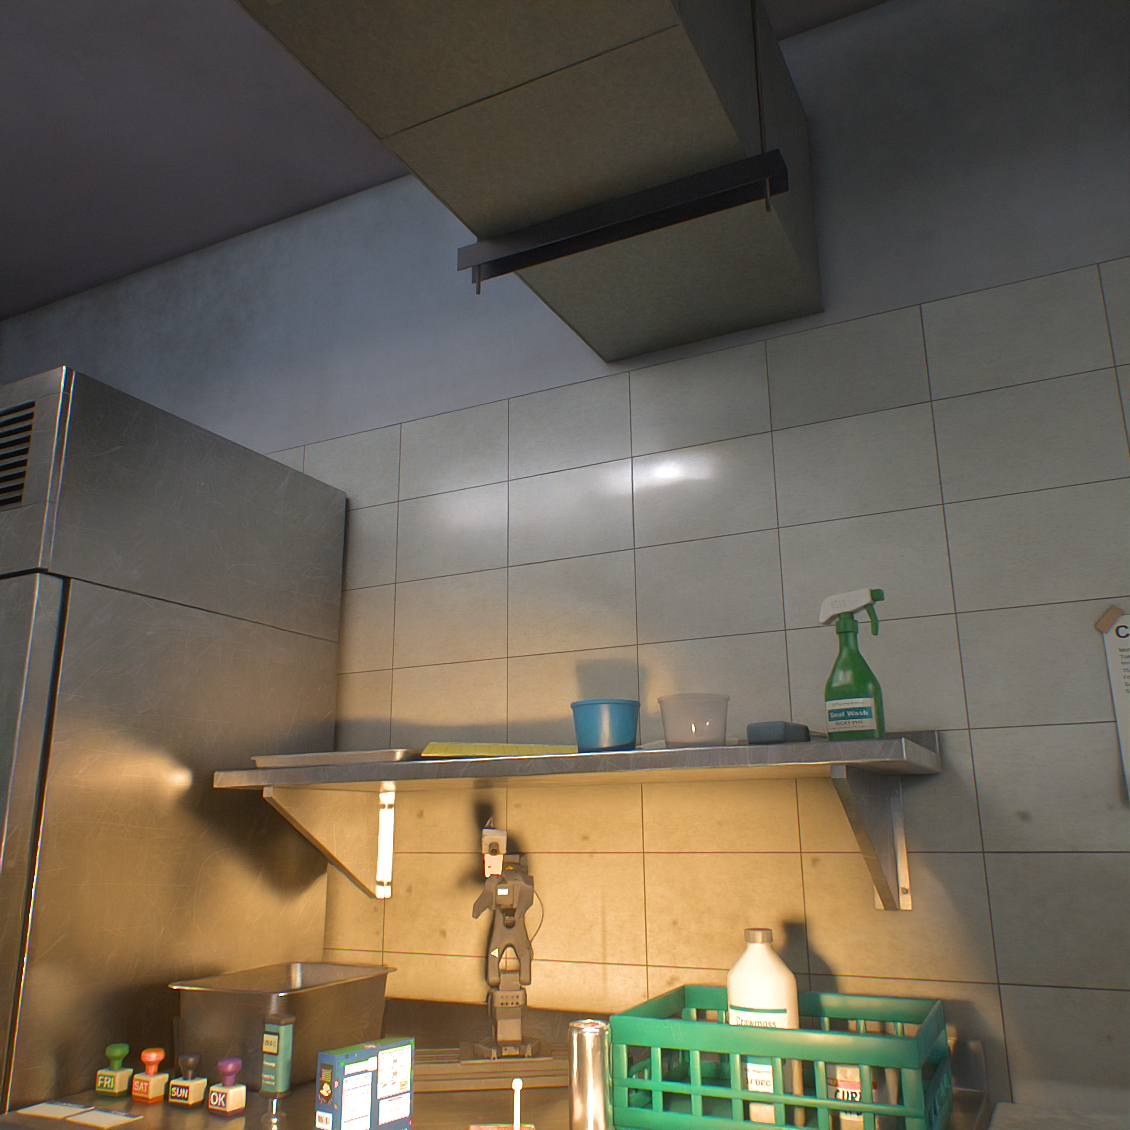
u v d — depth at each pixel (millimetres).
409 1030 1963
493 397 2273
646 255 1750
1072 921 1531
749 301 1908
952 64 1948
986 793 1626
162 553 1859
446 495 2269
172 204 2675
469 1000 1958
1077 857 1548
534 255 1699
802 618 1831
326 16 1229
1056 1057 1501
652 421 2069
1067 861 1553
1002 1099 1520
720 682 1874
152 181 2580
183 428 1944
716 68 1396
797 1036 1225
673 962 1794
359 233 2596
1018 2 1915
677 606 1949
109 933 1659
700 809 1836
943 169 1906
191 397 2749
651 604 1975
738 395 1994
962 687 1680
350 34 1257
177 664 1858
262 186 2605
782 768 1460
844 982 1658
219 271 2819
